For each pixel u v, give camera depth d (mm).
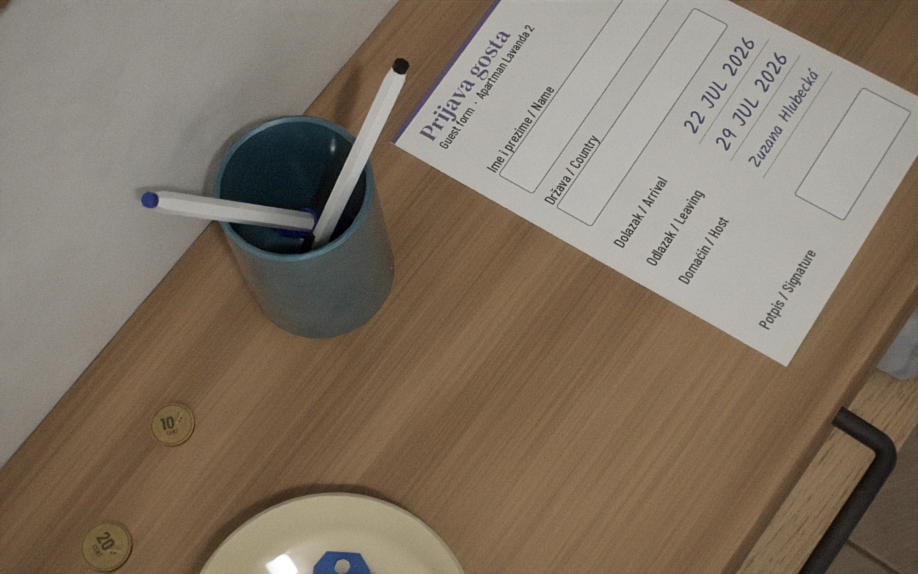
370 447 729
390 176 780
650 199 767
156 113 680
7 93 585
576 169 775
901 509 1615
